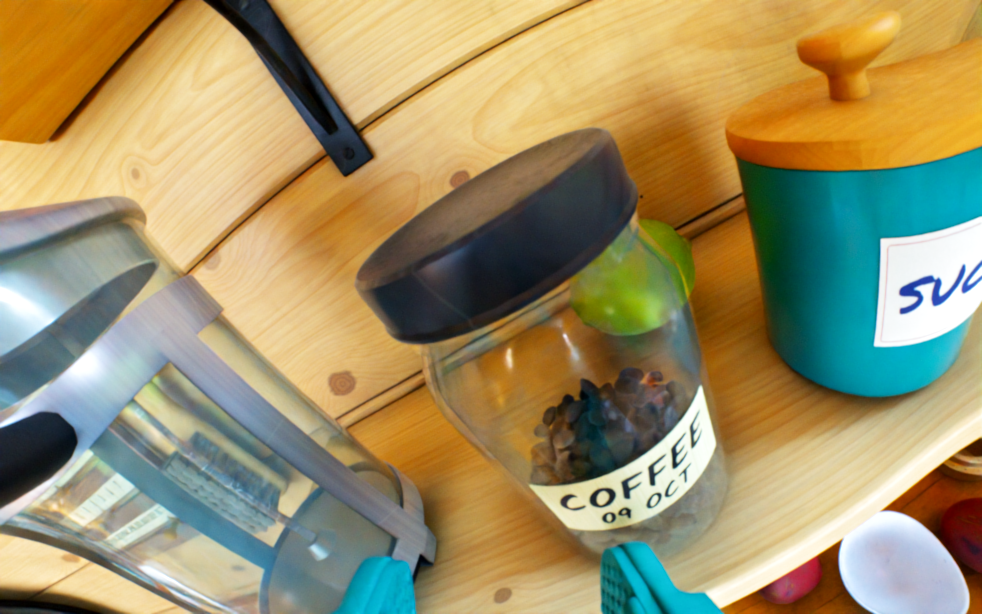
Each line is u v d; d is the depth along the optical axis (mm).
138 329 81
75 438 64
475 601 135
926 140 54
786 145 81
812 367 122
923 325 82
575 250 60
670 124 216
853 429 108
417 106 195
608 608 83
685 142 223
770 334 144
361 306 253
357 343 267
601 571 90
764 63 198
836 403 119
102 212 77
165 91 160
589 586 120
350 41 171
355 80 182
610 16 180
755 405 138
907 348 89
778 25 183
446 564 155
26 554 359
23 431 52
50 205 68
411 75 186
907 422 96
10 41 113
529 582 131
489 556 148
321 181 208
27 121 138
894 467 90
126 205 88
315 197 212
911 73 74
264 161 196
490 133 208
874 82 81
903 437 94
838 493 97
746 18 181
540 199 54
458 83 191
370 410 301
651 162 228
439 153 210
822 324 107
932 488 326
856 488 95
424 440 234
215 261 220
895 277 78
